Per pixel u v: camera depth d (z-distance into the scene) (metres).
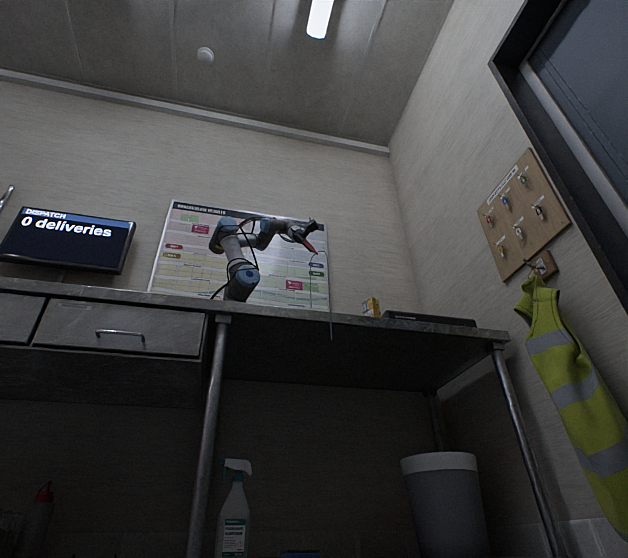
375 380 1.749
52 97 2.476
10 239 1.751
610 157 1.328
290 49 2.452
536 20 1.669
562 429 1.211
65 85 2.510
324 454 1.628
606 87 1.375
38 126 2.306
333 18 2.314
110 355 1.096
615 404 1.018
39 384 1.274
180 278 1.925
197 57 2.483
